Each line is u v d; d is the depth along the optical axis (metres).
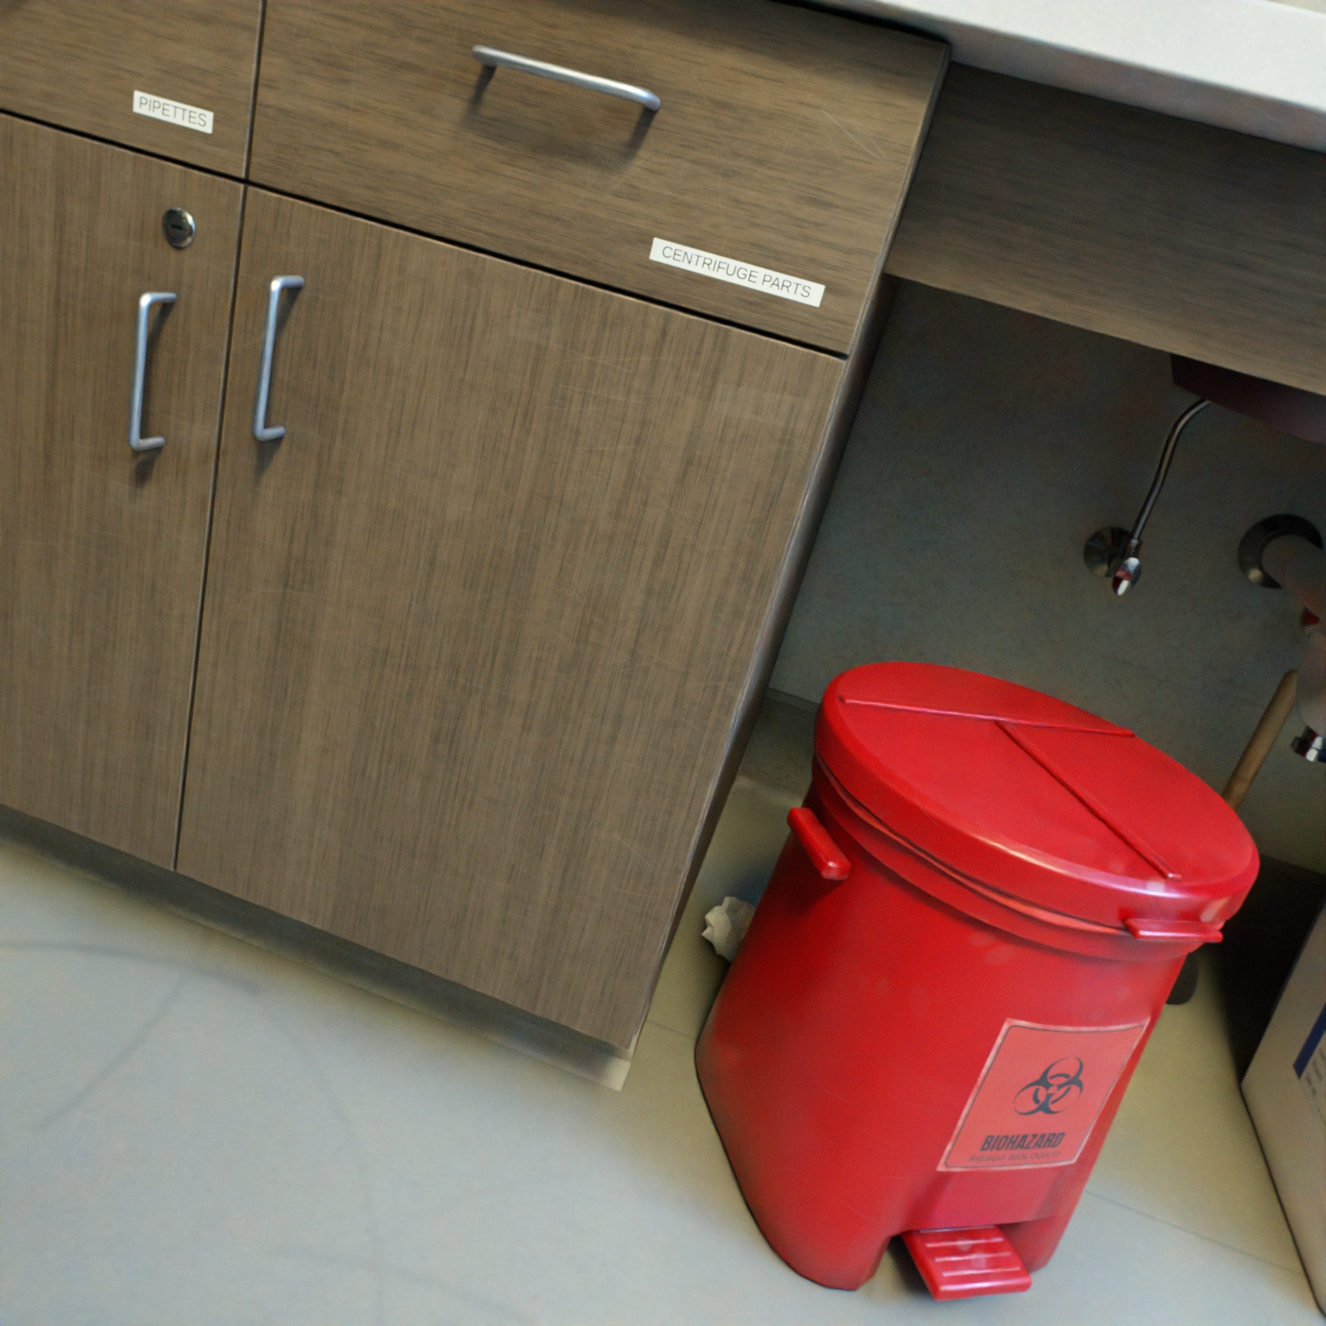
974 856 0.686
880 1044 0.758
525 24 0.631
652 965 0.817
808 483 0.676
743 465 0.681
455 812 0.817
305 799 0.847
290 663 0.810
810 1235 0.807
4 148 0.735
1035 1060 0.741
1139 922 0.672
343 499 0.757
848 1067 0.776
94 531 0.816
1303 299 0.643
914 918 0.733
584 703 0.761
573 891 0.813
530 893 0.823
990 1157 0.779
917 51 0.587
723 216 0.637
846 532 1.376
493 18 0.634
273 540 0.781
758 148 0.621
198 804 0.875
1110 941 0.693
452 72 0.649
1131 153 0.641
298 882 0.875
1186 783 0.845
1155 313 0.664
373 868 0.852
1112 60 0.543
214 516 0.786
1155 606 1.313
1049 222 0.663
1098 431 1.267
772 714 1.476
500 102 0.648
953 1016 0.731
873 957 0.756
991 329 1.260
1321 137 0.580
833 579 1.399
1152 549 1.294
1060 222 0.661
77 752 0.889
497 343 0.695
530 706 0.772
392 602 0.773
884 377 1.306
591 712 0.762
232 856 0.884
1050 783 0.777
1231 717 1.333
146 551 0.810
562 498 0.717
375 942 0.876
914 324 1.279
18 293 0.768
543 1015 0.857
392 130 0.668
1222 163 0.631
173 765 0.869
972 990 0.723
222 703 0.837
